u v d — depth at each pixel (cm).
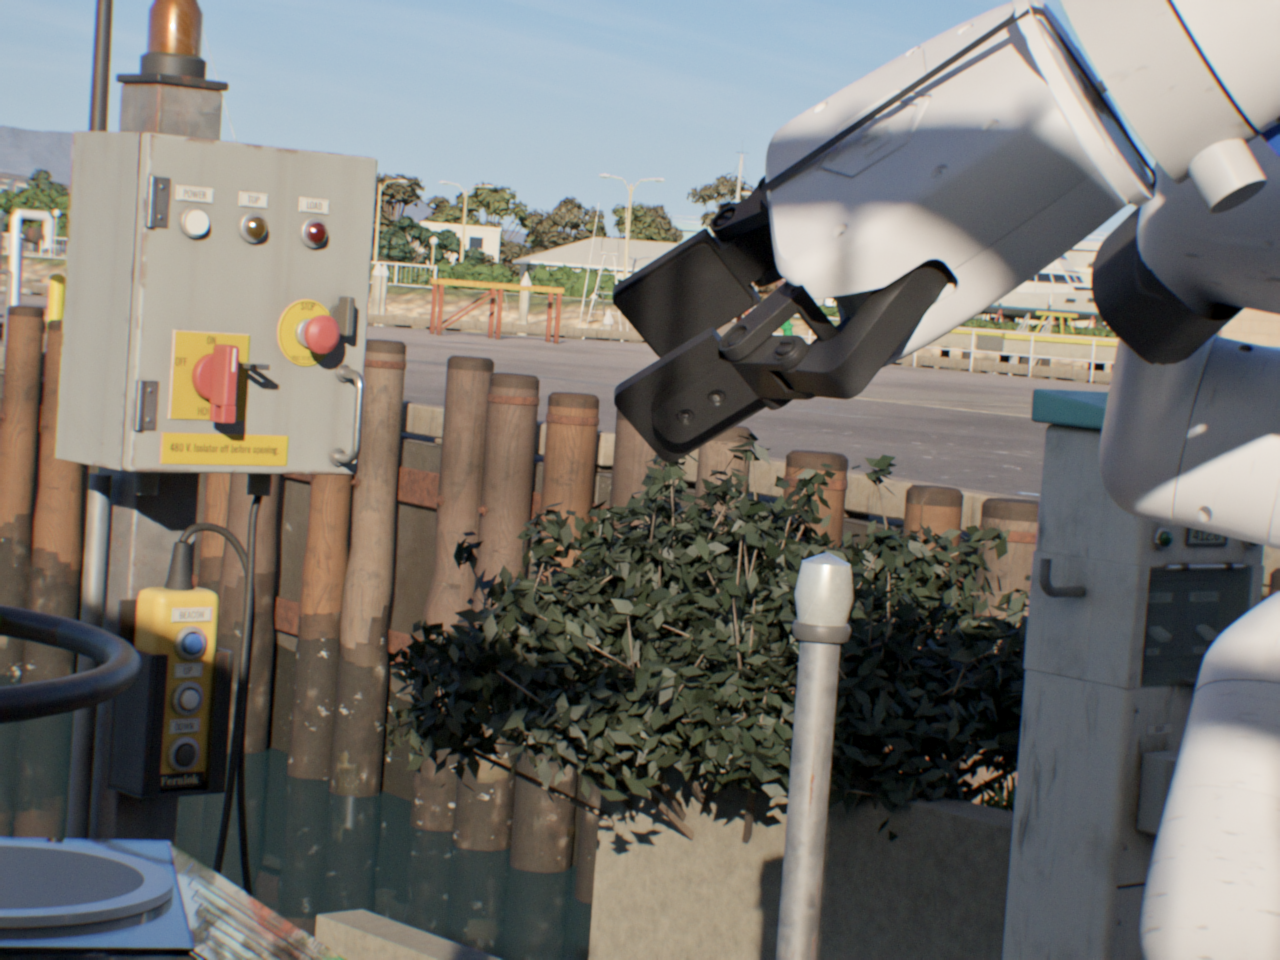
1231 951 115.1
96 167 288.6
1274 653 119.5
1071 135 82.4
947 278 84.9
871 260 83.8
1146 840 411.1
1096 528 409.3
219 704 303.0
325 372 297.9
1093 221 84.1
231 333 289.6
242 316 290.4
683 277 92.9
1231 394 118.8
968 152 83.0
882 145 86.2
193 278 286.1
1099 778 408.6
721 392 87.5
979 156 82.7
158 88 298.8
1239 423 118.4
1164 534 404.7
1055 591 406.3
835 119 89.5
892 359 85.9
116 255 285.6
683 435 88.2
